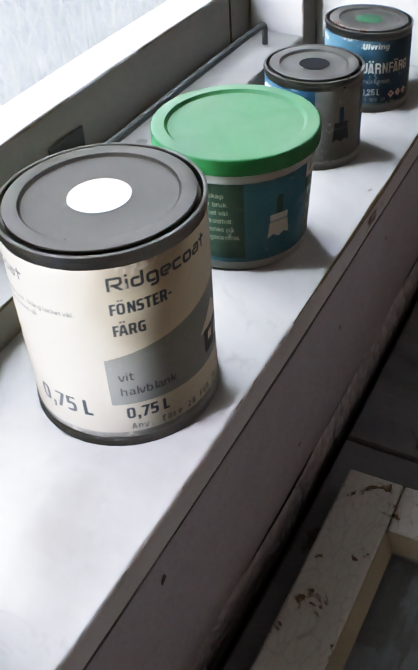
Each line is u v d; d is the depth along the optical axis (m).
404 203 0.672
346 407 0.689
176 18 0.661
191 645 0.481
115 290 0.344
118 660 0.380
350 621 0.526
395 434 0.683
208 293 0.391
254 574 0.568
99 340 0.362
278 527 0.588
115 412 0.393
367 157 0.614
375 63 0.641
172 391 0.396
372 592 0.548
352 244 0.540
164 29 0.642
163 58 0.649
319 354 0.554
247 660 0.537
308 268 0.512
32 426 0.422
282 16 0.747
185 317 0.375
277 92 0.515
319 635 0.517
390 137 0.637
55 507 0.382
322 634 0.517
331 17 0.652
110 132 0.612
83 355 0.369
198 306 0.381
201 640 0.497
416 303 0.811
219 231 0.491
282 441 0.532
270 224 0.490
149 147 0.400
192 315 0.379
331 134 0.583
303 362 0.524
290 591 0.544
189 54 0.684
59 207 0.363
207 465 0.407
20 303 0.371
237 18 0.744
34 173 0.385
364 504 0.594
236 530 0.495
